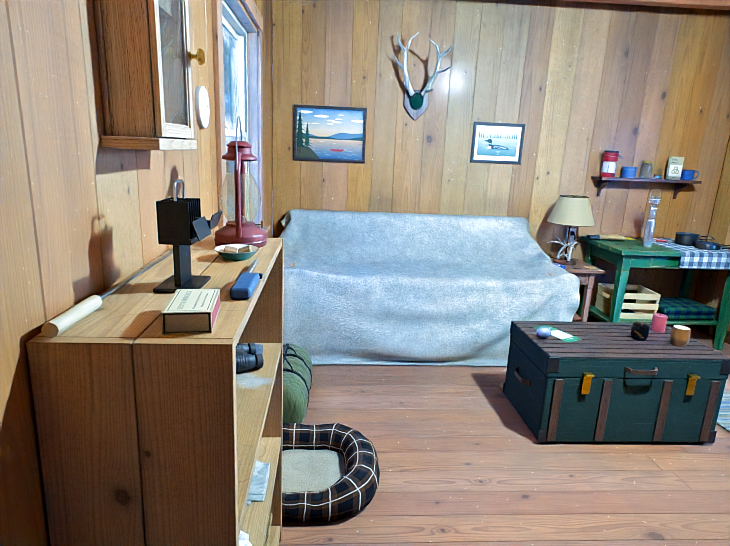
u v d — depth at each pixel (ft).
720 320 12.452
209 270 3.674
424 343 10.751
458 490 6.913
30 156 2.308
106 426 2.408
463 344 10.765
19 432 2.280
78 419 2.389
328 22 11.792
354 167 12.651
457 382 10.133
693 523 6.523
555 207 12.413
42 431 2.391
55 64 2.503
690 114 12.941
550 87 12.521
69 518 2.514
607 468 7.569
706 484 7.320
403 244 12.495
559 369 7.772
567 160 13.000
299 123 12.273
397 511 6.461
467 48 12.155
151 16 2.919
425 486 6.962
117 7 2.893
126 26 2.919
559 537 6.160
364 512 6.416
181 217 3.028
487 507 6.612
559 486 7.102
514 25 12.105
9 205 2.165
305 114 12.231
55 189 2.523
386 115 12.398
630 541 6.159
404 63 11.768
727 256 11.738
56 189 2.532
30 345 2.285
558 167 13.028
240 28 8.716
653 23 12.330
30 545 2.399
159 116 3.053
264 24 10.372
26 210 2.286
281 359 5.326
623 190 13.304
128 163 3.433
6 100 2.132
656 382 7.950
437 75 12.257
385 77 12.180
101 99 3.009
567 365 7.765
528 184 13.080
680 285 13.838
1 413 2.150
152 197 3.920
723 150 13.235
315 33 11.830
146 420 2.416
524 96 12.528
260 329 5.227
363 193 12.827
